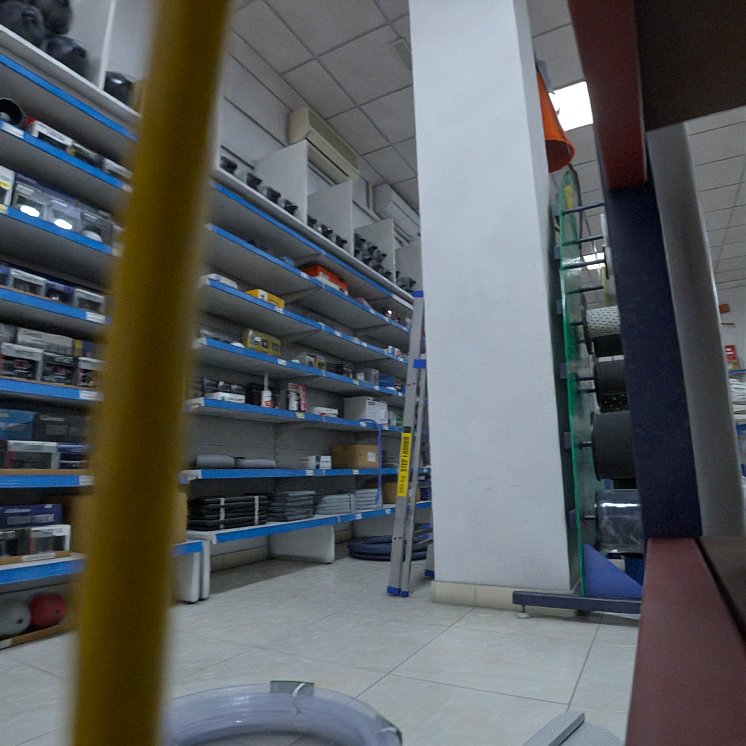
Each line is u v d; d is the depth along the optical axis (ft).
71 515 5.836
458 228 7.271
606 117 1.036
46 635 5.186
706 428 1.373
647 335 1.238
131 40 8.549
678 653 0.433
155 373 0.436
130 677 0.398
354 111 13.195
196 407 7.934
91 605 0.401
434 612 6.095
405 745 3.071
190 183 0.473
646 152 1.303
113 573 0.404
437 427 6.962
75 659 0.401
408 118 13.509
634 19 0.797
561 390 6.748
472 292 7.015
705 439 1.372
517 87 7.149
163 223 0.454
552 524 6.041
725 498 1.331
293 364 9.479
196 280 0.478
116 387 0.429
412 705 3.629
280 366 9.463
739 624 0.551
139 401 0.429
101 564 0.406
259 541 10.062
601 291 27.269
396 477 15.233
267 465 8.891
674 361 1.200
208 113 0.493
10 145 5.588
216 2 0.506
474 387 6.792
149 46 0.490
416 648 4.847
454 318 7.088
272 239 10.113
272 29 10.557
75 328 6.397
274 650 4.852
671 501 1.158
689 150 1.501
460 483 6.681
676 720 0.316
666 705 0.338
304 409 10.074
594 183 16.745
